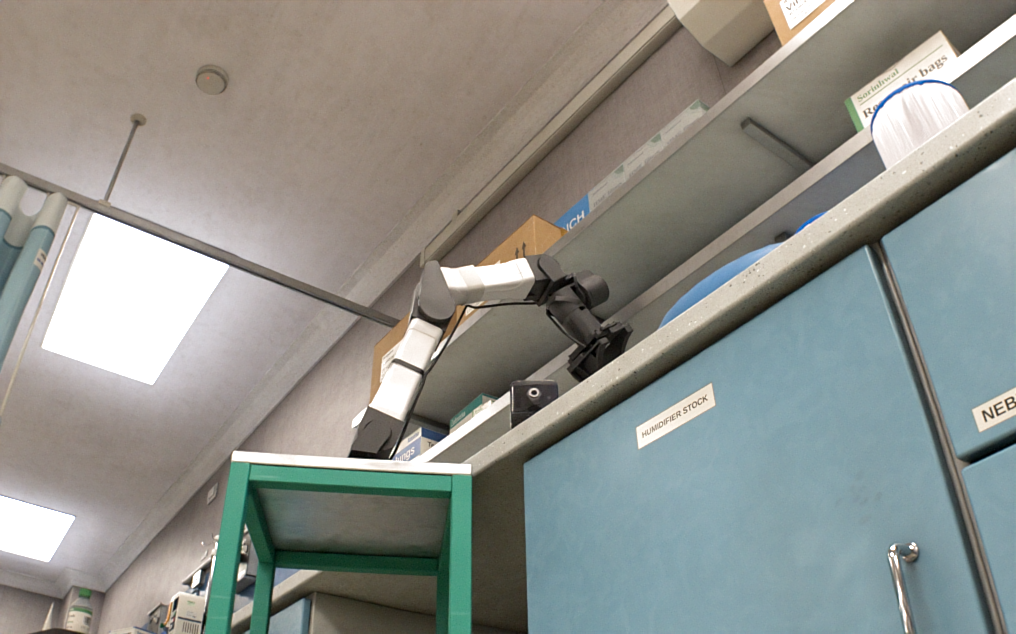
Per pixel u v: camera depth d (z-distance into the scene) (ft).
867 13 4.446
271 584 4.105
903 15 4.444
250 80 8.781
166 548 17.304
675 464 2.908
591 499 3.222
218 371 13.491
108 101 8.894
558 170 8.447
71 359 13.146
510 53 8.609
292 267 11.387
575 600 3.088
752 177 5.538
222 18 8.108
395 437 4.094
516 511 4.220
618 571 2.954
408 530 4.010
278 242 10.961
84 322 12.274
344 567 4.218
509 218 8.982
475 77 8.860
